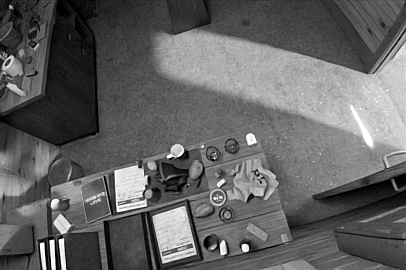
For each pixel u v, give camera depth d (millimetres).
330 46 2238
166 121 2324
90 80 2493
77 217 1371
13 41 1803
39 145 2164
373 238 431
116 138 2377
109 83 2639
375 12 1677
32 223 1433
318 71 2175
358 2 1840
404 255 327
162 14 2845
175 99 2387
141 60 2653
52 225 1388
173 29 2589
